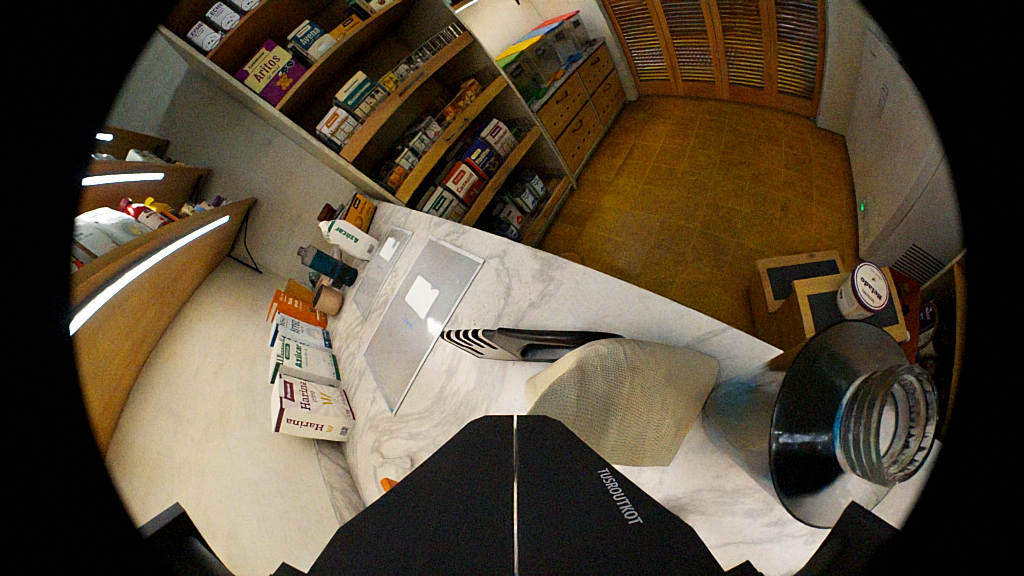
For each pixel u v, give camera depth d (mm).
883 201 301
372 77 896
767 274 634
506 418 83
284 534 177
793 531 75
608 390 116
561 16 1136
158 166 194
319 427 373
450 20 692
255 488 205
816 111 684
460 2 764
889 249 325
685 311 216
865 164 401
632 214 1306
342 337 602
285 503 228
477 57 878
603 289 273
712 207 1058
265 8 230
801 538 65
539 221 1476
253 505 176
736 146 1064
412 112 1129
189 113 336
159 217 174
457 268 424
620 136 1587
